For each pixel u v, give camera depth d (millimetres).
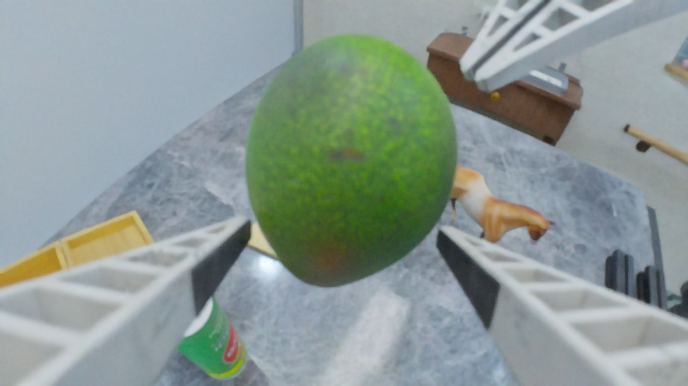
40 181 463
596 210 628
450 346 443
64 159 493
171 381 387
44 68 401
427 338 451
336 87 75
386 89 75
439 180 86
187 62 656
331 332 453
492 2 1070
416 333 455
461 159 707
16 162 414
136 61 547
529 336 53
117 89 537
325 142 74
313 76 78
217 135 721
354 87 74
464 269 87
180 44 618
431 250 551
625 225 603
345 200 78
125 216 524
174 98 669
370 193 78
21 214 448
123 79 539
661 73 875
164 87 632
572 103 939
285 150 79
